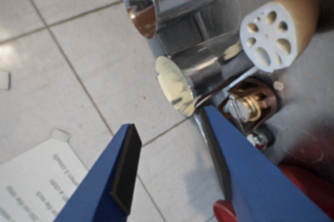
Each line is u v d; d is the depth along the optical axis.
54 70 0.337
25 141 0.331
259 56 0.240
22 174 0.333
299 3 0.188
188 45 0.417
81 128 0.364
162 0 0.207
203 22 0.399
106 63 0.370
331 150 0.296
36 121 0.334
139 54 0.393
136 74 0.395
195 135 0.466
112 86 0.378
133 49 0.387
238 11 0.312
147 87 0.407
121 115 0.391
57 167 0.353
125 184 0.051
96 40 0.359
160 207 0.448
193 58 0.245
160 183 0.442
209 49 0.257
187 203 0.477
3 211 0.327
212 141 0.052
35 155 0.338
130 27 0.380
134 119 0.403
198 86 0.240
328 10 0.212
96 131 0.375
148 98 0.410
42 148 0.341
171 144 0.443
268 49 0.216
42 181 0.346
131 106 0.397
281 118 0.350
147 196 0.432
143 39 0.393
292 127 0.339
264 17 0.201
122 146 0.060
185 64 0.238
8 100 0.316
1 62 0.307
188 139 0.460
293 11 0.181
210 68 0.247
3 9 0.302
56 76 0.339
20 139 0.328
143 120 0.411
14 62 0.314
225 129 0.053
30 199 0.341
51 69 0.335
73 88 0.352
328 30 0.221
